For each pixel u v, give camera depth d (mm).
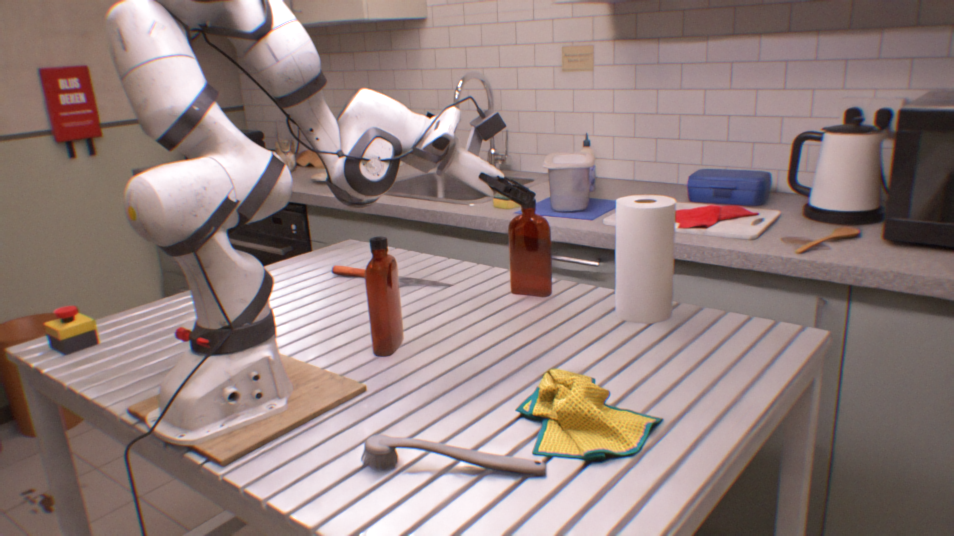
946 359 1425
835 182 1728
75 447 2728
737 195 1965
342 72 3073
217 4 1100
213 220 1018
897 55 1820
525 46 2482
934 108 1451
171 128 1034
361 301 1615
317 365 1305
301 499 922
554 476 939
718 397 1114
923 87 1804
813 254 1530
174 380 1080
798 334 1342
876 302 1476
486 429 1061
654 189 2223
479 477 954
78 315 1467
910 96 1827
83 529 1595
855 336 1520
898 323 1461
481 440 1033
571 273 1926
